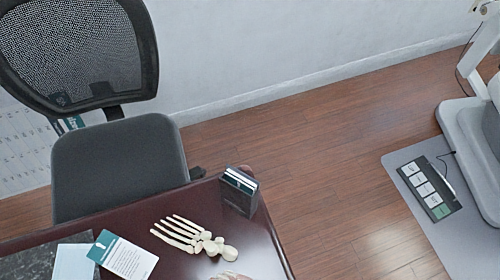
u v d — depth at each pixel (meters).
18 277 0.768
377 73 2.139
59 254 0.797
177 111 1.781
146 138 1.285
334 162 1.812
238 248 0.826
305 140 1.875
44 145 1.528
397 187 1.750
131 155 1.252
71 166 1.216
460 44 2.288
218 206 0.877
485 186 1.685
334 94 2.044
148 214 0.861
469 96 2.043
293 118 1.947
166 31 1.333
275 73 1.820
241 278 0.769
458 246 1.602
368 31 1.816
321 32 1.681
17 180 1.603
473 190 1.699
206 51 1.500
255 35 1.529
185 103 1.750
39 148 1.529
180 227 0.847
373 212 1.679
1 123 1.374
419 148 1.872
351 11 1.634
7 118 1.370
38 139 1.495
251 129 1.900
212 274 0.794
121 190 1.173
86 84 1.198
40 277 0.770
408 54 2.142
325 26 1.655
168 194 0.889
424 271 1.540
